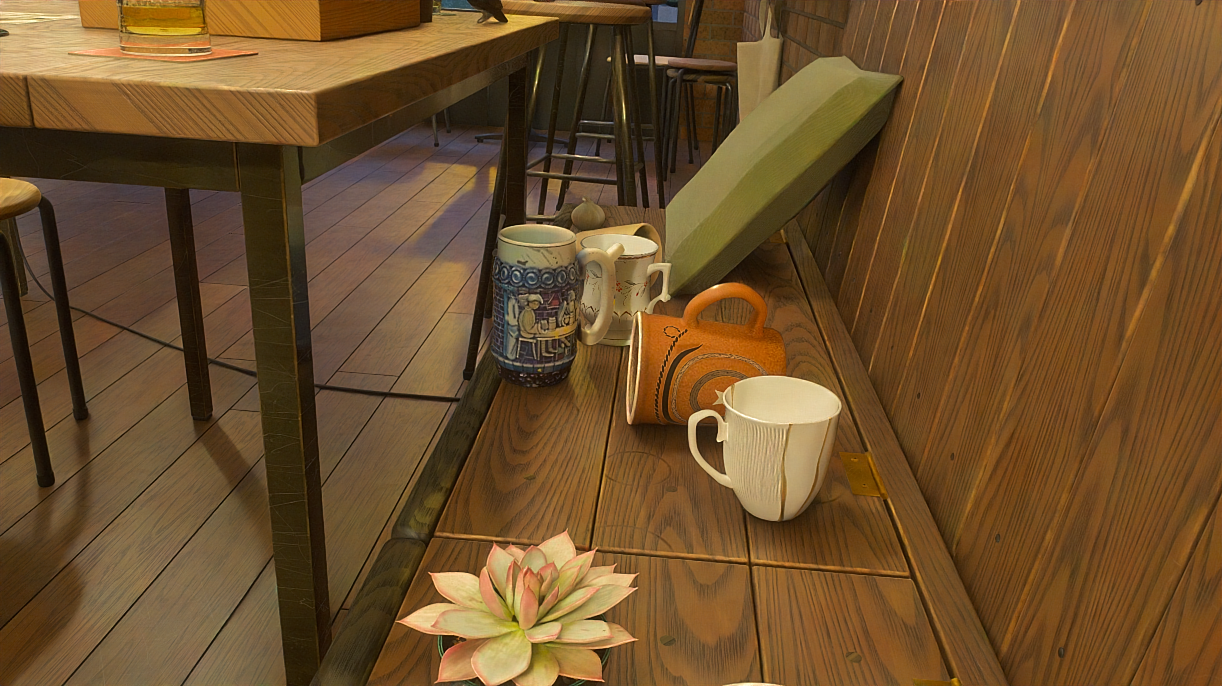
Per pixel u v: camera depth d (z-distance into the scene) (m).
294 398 0.647
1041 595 0.534
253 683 1.129
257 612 1.251
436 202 3.444
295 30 0.834
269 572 1.334
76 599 1.253
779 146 1.125
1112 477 0.483
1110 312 0.515
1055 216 0.606
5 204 1.400
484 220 3.240
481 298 1.948
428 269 2.690
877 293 1.003
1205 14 0.473
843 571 0.645
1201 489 0.410
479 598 0.495
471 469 0.742
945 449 0.724
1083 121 0.590
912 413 0.818
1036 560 0.548
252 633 1.212
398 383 1.956
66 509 1.451
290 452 0.663
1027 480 0.578
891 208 1.009
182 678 1.129
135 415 1.756
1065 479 0.531
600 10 1.771
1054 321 0.580
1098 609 0.473
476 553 0.636
